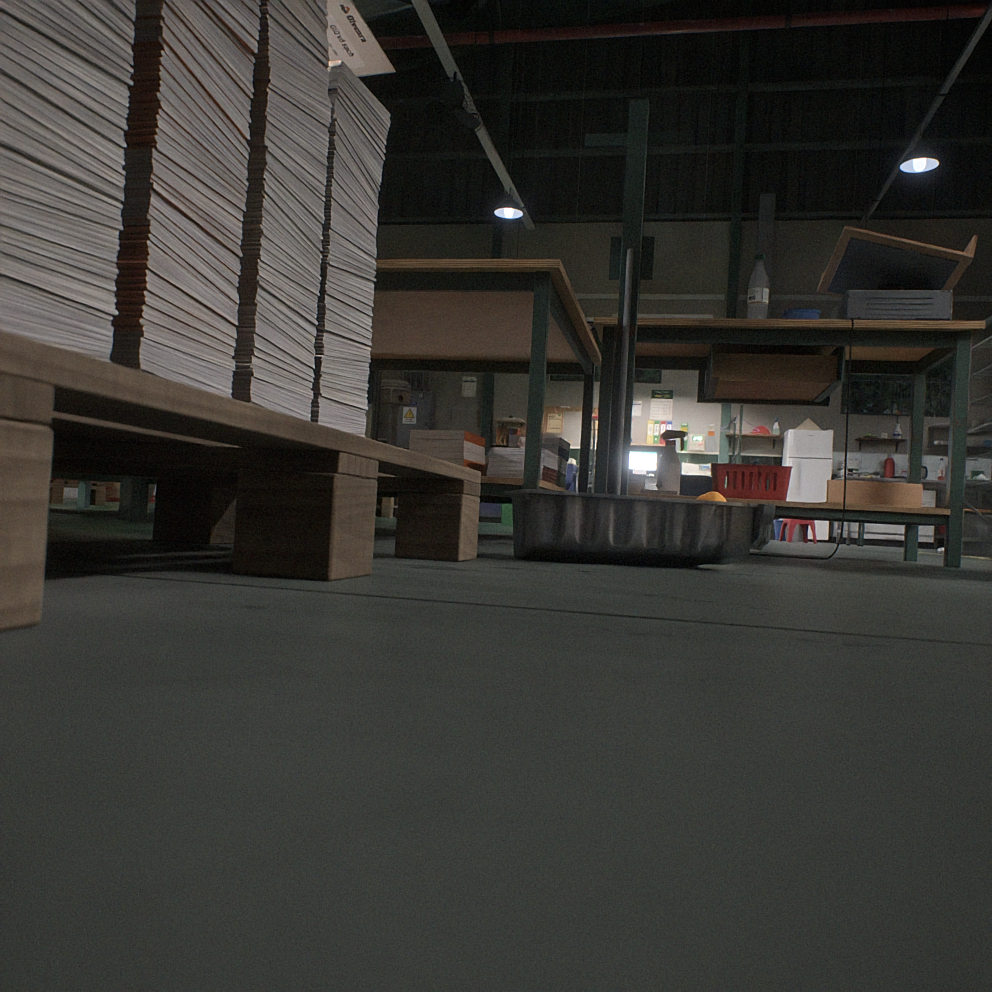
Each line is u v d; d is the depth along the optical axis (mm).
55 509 3438
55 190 697
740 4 12523
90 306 746
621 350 2781
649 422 12184
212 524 1374
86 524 1951
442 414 13095
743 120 12257
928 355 3092
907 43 12063
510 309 2818
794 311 2845
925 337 2775
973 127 11831
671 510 1456
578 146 12924
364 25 1343
